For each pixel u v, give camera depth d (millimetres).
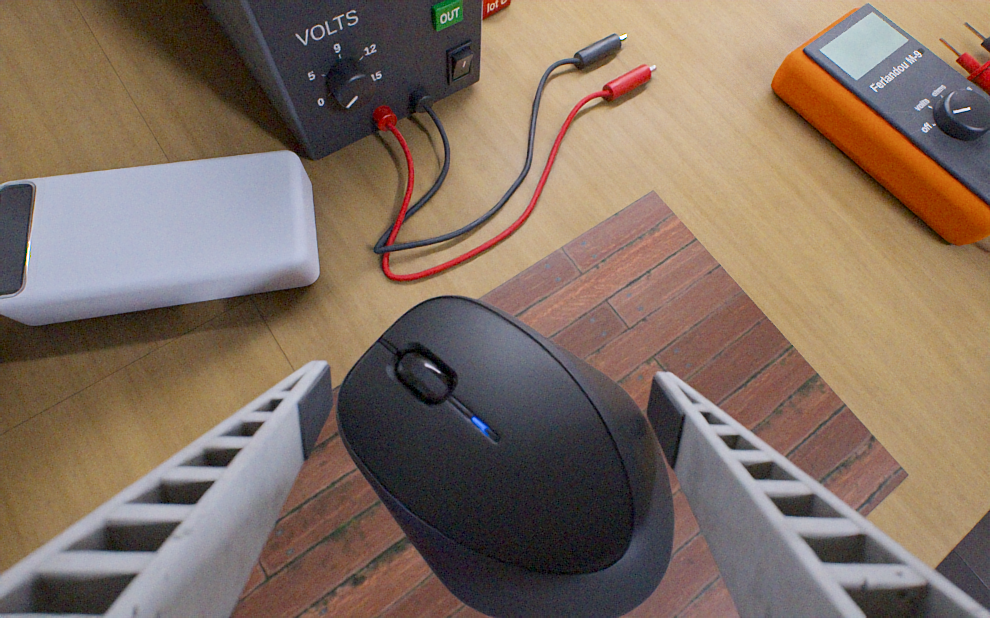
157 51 310
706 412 121
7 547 217
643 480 126
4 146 281
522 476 118
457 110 311
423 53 267
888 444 259
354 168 292
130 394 241
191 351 250
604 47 323
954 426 265
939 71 303
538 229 287
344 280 268
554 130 311
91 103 294
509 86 320
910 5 371
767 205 303
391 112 279
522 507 117
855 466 254
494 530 117
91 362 245
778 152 317
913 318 285
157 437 236
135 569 69
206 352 250
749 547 90
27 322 241
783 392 264
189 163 254
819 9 363
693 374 264
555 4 346
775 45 348
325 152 282
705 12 354
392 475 126
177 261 236
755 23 354
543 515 116
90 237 236
